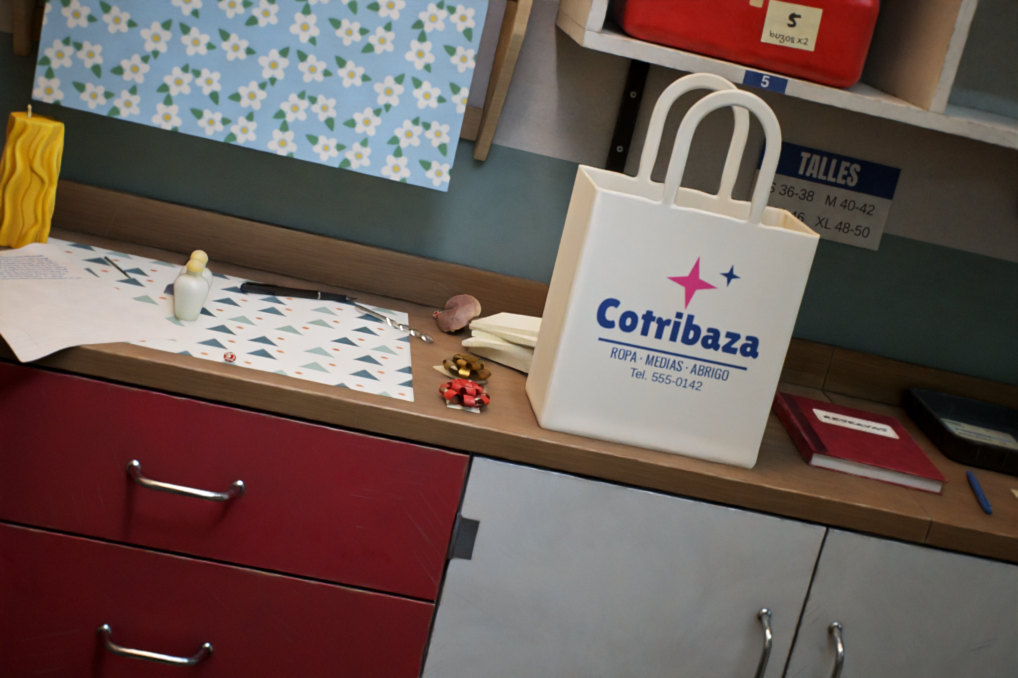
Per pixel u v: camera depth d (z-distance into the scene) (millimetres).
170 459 1604
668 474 1644
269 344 1709
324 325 1829
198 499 1618
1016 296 2095
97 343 1579
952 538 1686
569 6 1851
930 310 2092
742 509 1667
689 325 1640
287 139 1833
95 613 1644
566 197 2017
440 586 1683
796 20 1716
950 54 1729
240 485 1613
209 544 1632
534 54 1964
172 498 1616
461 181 2002
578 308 1622
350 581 1654
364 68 1817
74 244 1906
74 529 1617
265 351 1683
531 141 1994
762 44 1723
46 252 1830
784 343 1656
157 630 1654
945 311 2094
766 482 1663
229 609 1653
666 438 1673
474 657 1688
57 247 1849
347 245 1996
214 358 1620
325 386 1620
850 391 2096
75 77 1798
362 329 1851
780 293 1641
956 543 1688
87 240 1939
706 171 2020
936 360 2112
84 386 1577
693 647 1703
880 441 1852
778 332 1652
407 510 1637
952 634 1720
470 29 1813
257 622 1660
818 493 1669
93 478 1604
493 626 1680
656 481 1645
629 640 1695
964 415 2093
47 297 1681
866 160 2031
